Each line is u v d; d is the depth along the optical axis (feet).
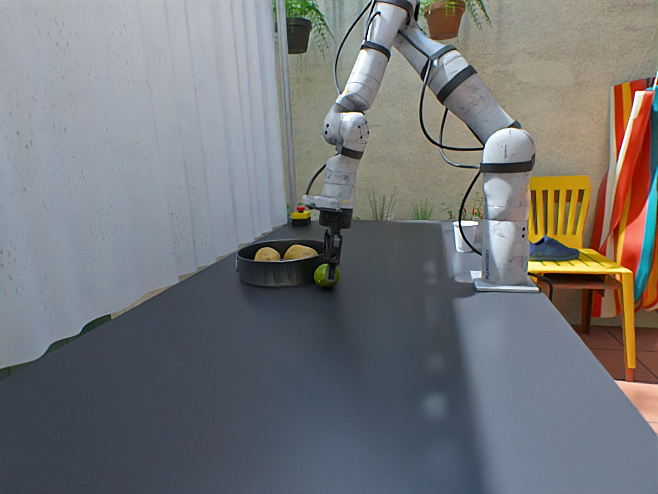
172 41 3.420
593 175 7.156
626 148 6.574
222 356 2.120
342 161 2.837
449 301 2.734
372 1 2.891
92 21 2.558
